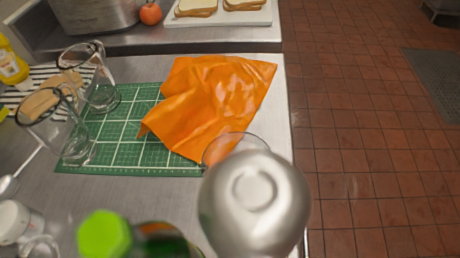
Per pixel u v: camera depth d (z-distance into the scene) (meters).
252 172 0.154
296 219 0.137
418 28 2.261
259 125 0.442
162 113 0.379
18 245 0.300
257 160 0.157
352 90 1.736
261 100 0.474
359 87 1.752
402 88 1.732
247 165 0.155
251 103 0.461
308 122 1.577
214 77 0.478
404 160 1.364
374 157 1.392
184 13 0.649
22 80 0.519
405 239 1.091
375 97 1.685
